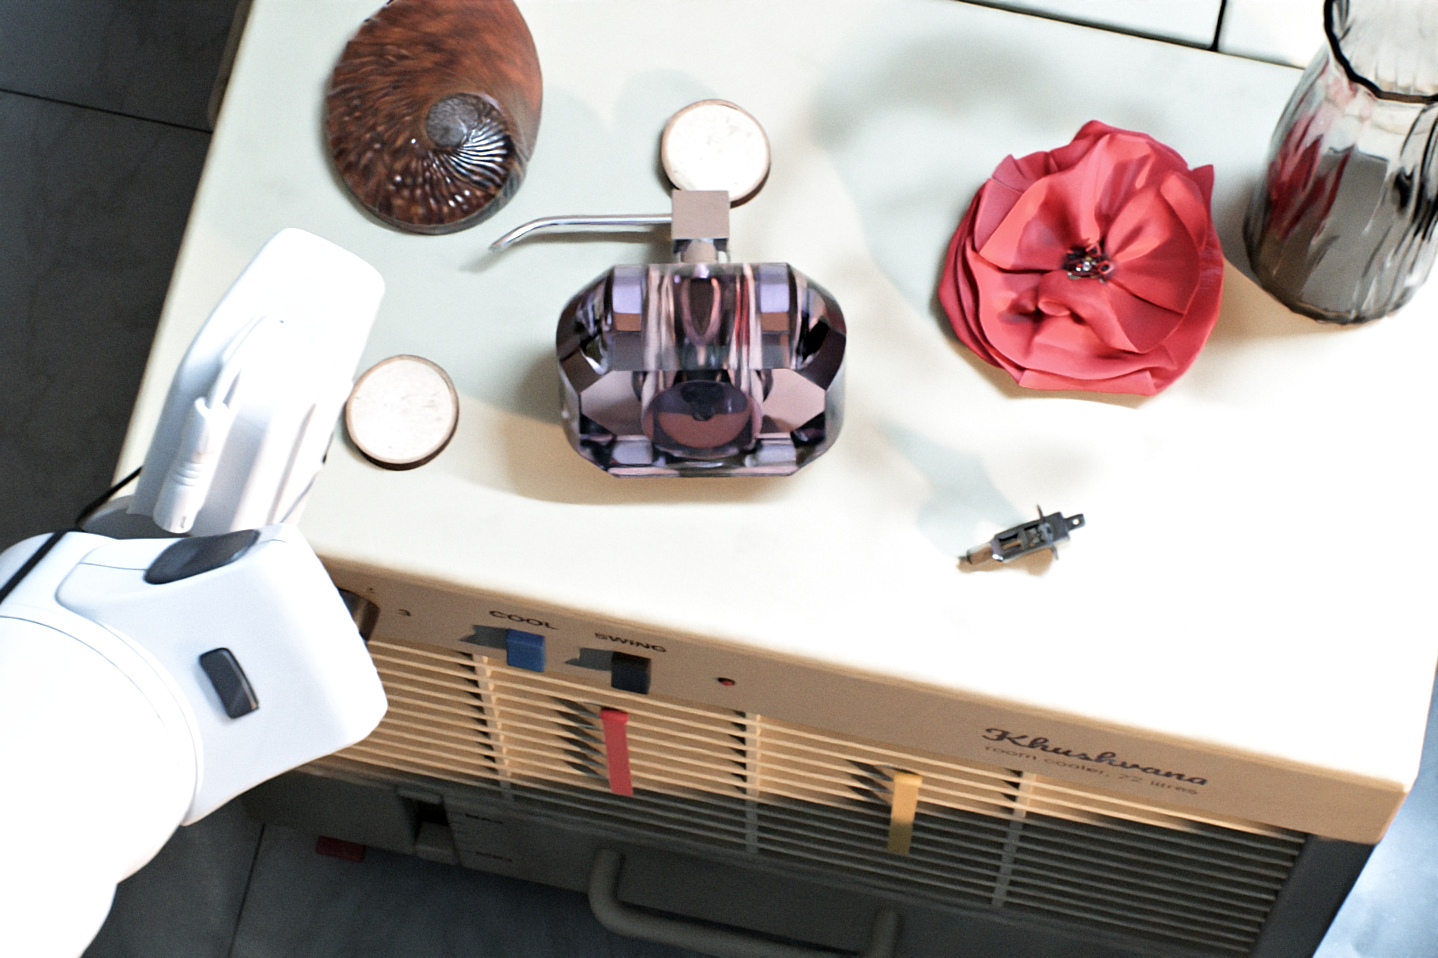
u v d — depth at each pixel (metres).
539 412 1.690
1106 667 1.652
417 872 2.200
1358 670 1.651
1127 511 1.674
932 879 1.953
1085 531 1.671
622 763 1.855
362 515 1.675
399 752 1.954
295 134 1.732
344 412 1.690
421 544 1.671
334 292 1.191
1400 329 1.700
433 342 1.700
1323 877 1.789
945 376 1.694
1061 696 1.648
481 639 1.734
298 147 1.730
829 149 1.728
